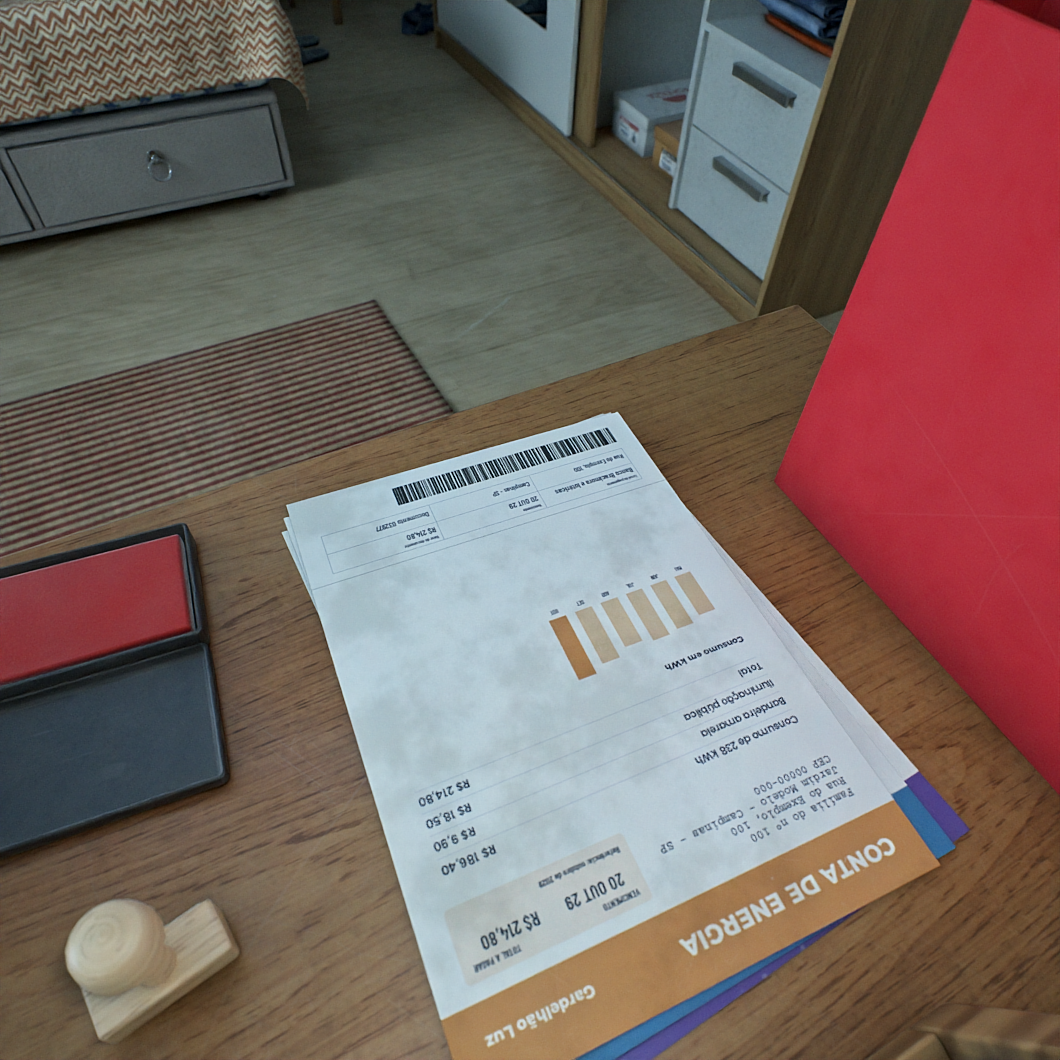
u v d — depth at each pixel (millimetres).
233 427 1701
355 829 323
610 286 2098
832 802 334
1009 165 270
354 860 315
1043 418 290
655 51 2408
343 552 409
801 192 1668
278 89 2806
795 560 420
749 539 428
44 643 357
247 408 1741
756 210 1911
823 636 390
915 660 383
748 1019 285
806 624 394
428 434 471
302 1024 279
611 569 408
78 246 2131
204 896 305
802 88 1643
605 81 2402
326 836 321
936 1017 277
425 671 367
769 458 468
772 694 366
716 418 489
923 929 306
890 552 387
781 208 1834
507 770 338
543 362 1886
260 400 1759
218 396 1762
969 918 309
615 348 1930
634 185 2274
